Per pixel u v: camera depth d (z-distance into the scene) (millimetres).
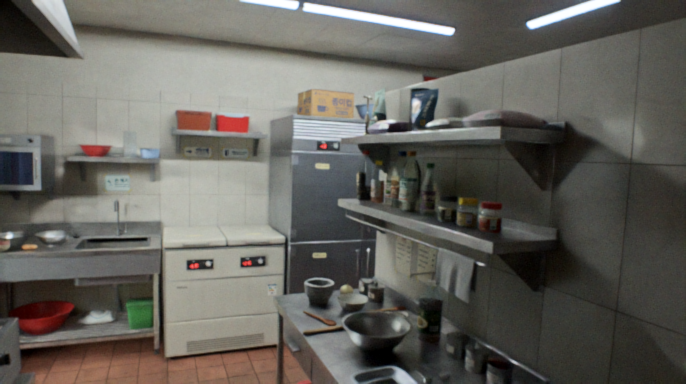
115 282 3249
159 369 3147
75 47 1583
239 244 3397
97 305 3716
